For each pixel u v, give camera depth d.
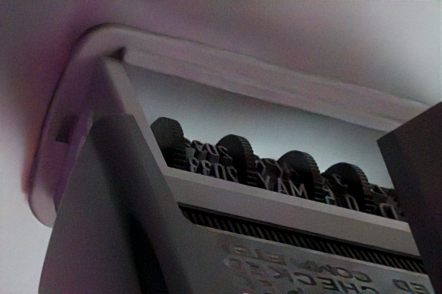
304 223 0.114
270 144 0.152
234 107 0.149
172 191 0.109
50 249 0.118
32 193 0.145
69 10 0.138
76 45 0.139
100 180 0.106
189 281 0.085
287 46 0.147
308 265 0.096
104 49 0.139
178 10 0.142
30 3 0.137
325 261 0.098
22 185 0.147
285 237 0.112
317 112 0.147
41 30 0.139
